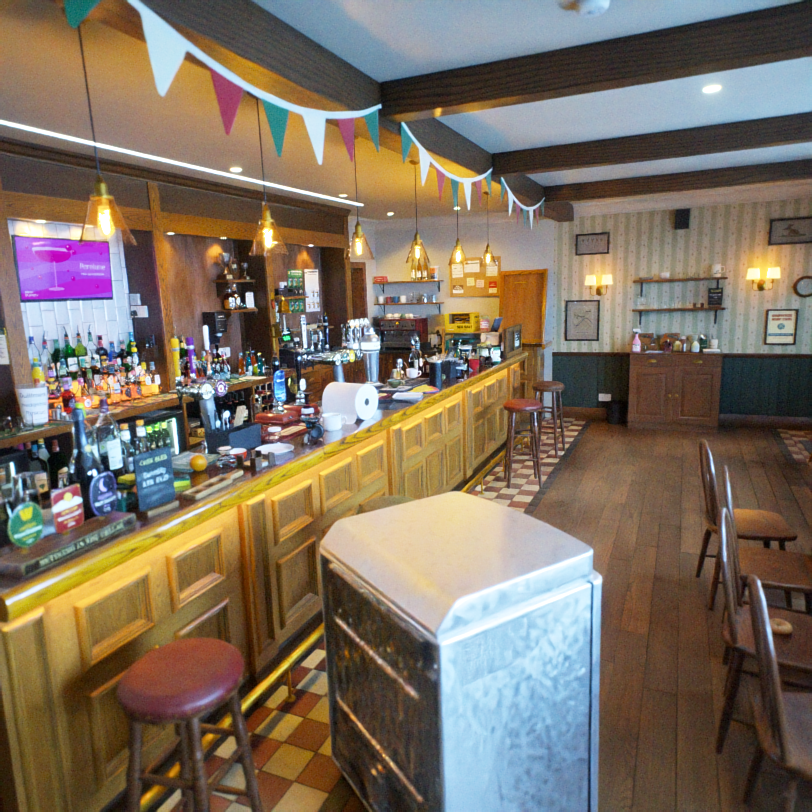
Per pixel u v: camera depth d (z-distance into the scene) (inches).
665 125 153.31
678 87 123.29
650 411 294.27
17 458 142.35
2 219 146.87
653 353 288.48
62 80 108.15
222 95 74.83
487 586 67.18
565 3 84.19
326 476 126.99
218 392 120.01
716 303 285.77
